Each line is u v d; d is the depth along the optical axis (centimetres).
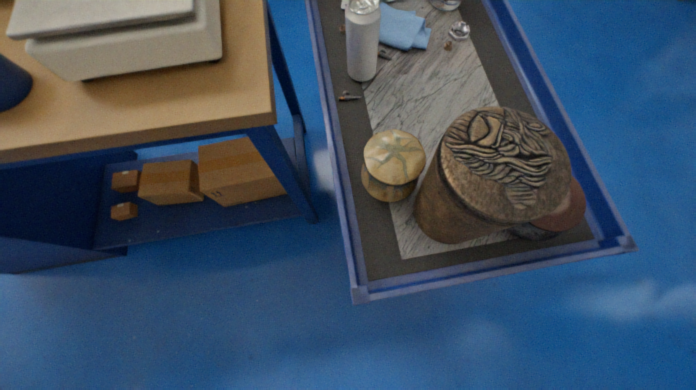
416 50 64.0
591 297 123.8
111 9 42.1
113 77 51.4
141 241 113.0
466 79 61.2
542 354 115.8
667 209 138.5
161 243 130.5
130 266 126.7
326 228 133.6
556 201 28.9
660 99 162.0
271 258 128.5
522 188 29.1
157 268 126.5
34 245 94.6
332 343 116.6
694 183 143.6
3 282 123.8
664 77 167.7
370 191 47.6
